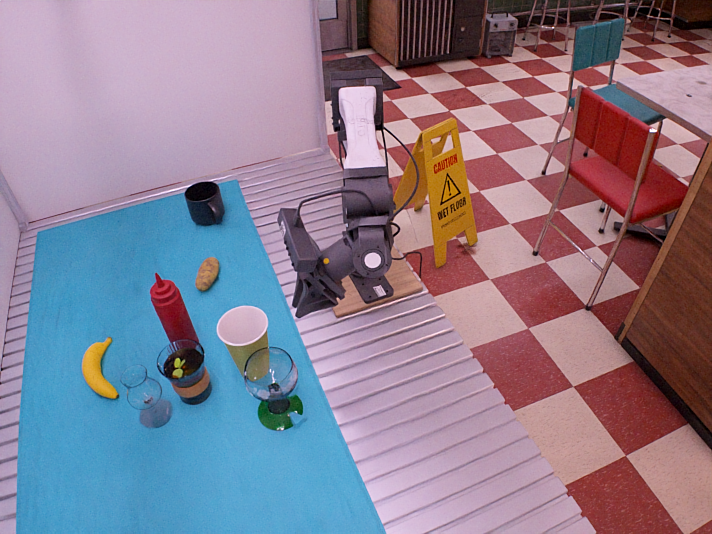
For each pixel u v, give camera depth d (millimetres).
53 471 825
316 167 1501
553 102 3515
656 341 1762
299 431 883
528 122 3296
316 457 847
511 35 4069
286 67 1369
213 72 1299
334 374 971
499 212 2593
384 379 960
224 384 957
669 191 1878
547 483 802
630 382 1832
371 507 784
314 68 1395
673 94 1922
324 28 4149
